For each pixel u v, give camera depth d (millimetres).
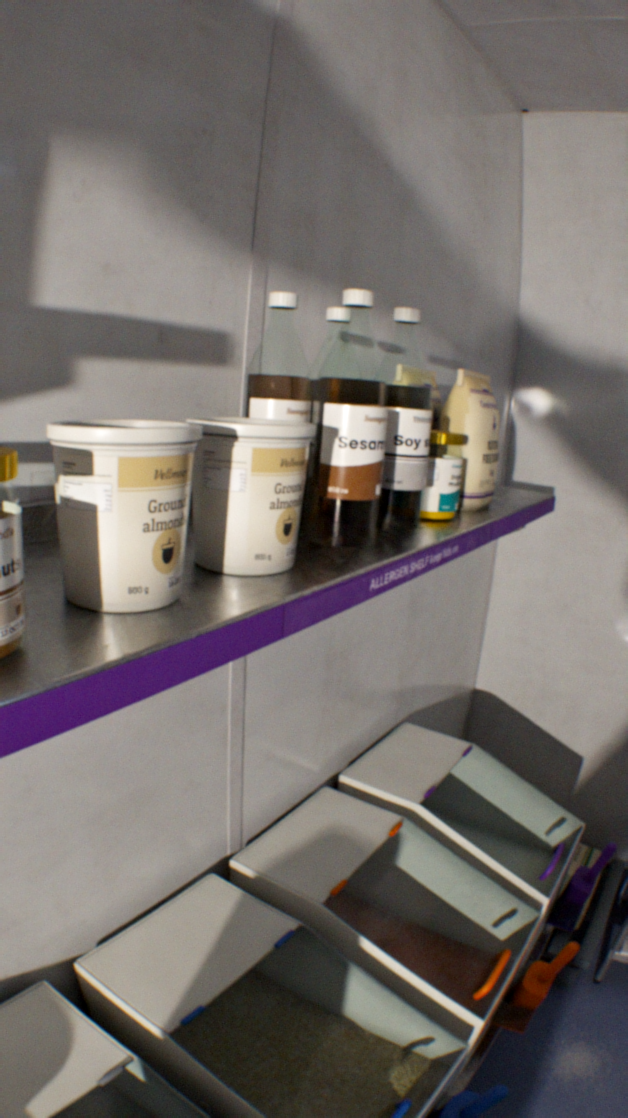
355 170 970
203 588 509
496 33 1191
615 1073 1093
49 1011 612
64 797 711
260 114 755
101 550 422
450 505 857
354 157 959
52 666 344
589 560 1821
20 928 662
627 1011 1316
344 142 927
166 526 438
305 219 891
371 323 1105
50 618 415
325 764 1277
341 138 918
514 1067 1184
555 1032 1289
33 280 558
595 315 1683
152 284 687
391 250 1117
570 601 1873
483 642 2061
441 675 1768
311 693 1171
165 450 420
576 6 971
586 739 1894
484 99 1382
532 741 2005
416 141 1122
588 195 1607
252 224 800
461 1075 879
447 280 1343
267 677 1040
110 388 674
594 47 1138
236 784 1017
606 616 1812
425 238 1222
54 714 325
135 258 657
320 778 1272
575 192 1628
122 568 428
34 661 347
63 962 730
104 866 784
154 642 394
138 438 402
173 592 463
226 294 792
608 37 1070
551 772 1977
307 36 784
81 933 757
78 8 474
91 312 627
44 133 510
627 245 1579
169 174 661
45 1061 528
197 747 918
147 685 384
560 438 1815
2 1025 565
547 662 1942
